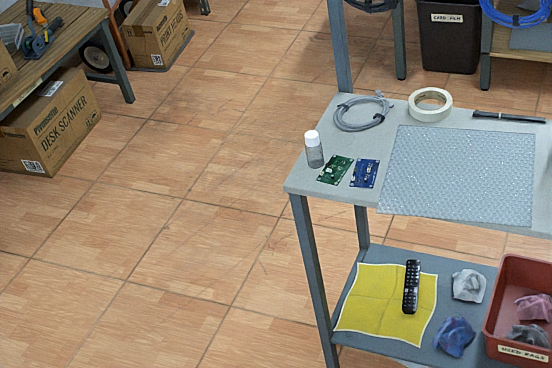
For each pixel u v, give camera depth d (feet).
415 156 4.911
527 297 6.066
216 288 7.601
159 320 7.351
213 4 12.287
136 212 8.583
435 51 9.946
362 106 5.386
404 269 6.575
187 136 9.602
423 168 4.811
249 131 9.566
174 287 7.661
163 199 8.713
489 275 6.441
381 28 11.227
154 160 9.285
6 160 9.175
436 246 7.771
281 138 9.396
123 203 8.722
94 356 7.089
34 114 8.833
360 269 6.620
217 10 12.117
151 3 10.832
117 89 10.592
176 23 11.084
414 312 6.169
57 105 9.132
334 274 7.603
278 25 11.570
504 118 5.103
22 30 9.052
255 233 8.152
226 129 9.642
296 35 11.291
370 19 11.460
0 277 7.988
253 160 9.113
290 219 8.270
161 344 7.127
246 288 7.565
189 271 7.812
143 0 10.930
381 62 10.518
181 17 11.243
